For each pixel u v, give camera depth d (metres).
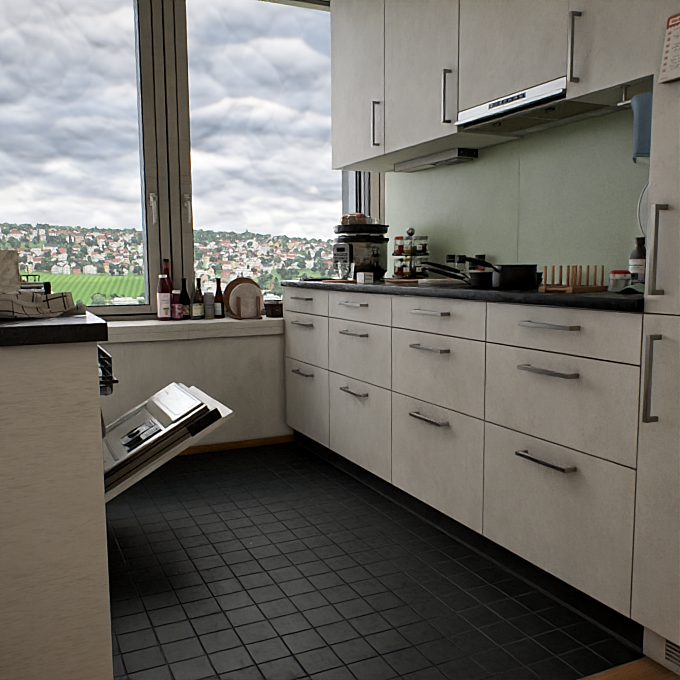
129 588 2.150
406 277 3.508
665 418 1.608
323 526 2.644
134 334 3.472
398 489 2.865
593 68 2.131
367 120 3.451
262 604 2.042
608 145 2.516
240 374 3.751
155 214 3.730
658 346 1.615
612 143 2.499
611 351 1.742
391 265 3.982
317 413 3.462
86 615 1.144
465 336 2.298
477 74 2.648
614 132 2.488
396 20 3.153
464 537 2.456
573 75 2.206
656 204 1.555
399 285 2.791
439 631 1.886
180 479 3.237
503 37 2.501
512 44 2.460
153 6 3.677
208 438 3.710
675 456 1.590
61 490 1.108
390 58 3.219
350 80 3.592
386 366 2.795
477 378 2.252
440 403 2.456
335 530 2.604
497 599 2.061
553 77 2.288
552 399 1.943
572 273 2.009
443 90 2.788
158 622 1.944
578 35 2.178
